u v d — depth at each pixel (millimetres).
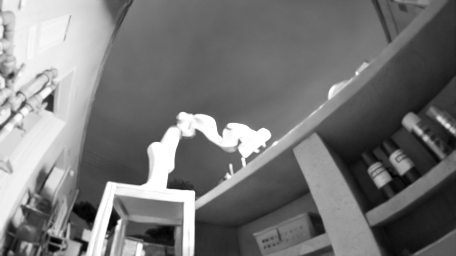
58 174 2566
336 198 445
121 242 781
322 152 553
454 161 220
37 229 1122
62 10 788
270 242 648
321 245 420
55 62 1066
